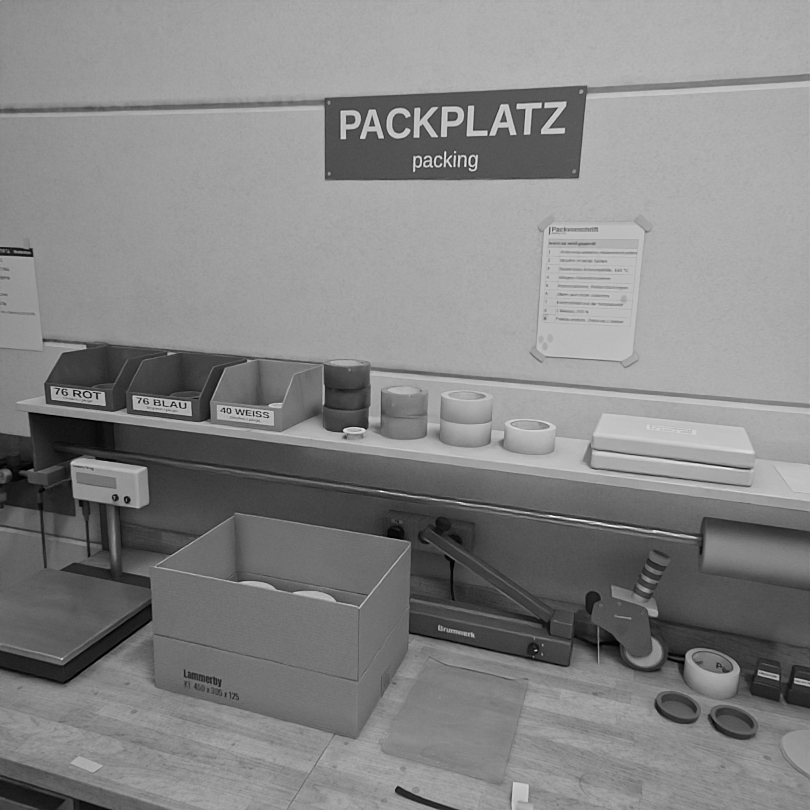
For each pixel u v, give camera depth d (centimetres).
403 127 156.6
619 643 154.1
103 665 149.7
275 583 164.7
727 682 143.9
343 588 158.8
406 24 152.1
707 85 136.8
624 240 146.7
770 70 132.7
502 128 149.8
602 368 153.8
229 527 162.4
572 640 155.6
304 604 126.5
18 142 191.6
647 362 150.5
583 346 153.9
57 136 187.1
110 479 168.0
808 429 143.2
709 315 144.6
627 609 149.8
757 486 124.1
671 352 148.5
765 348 142.6
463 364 163.9
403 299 165.4
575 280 151.6
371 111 158.2
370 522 181.2
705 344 146.0
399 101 155.7
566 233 150.1
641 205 144.4
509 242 154.6
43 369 205.9
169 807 113.2
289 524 160.0
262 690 133.8
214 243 178.7
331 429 152.1
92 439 195.2
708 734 133.9
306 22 159.1
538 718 136.3
